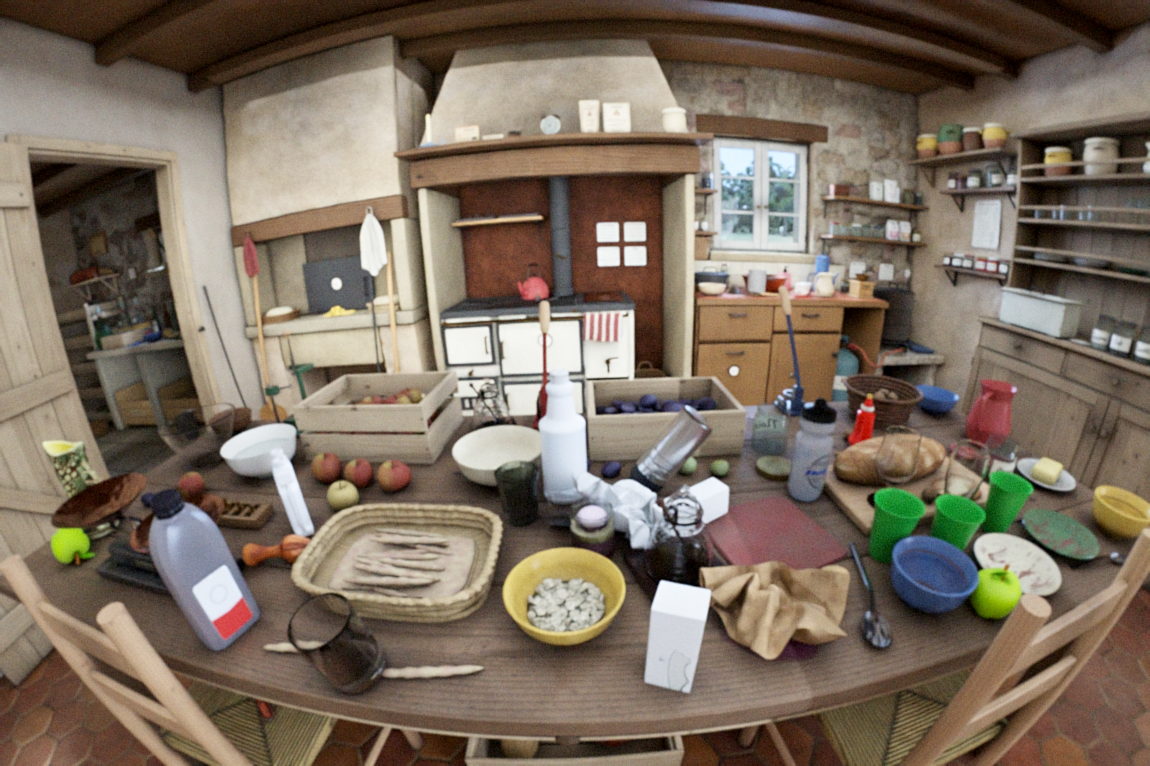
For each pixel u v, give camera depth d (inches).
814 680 16.23
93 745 26.35
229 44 61.05
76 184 90.36
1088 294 57.88
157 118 61.52
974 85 77.63
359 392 47.00
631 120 86.08
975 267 92.50
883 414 38.98
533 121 86.57
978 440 34.52
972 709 12.54
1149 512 16.95
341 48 76.47
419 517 28.95
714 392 44.30
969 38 60.03
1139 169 41.09
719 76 103.78
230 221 90.40
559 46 85.82
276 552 24.28
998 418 32.64
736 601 21.00
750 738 35.09
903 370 124.04
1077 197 56.48
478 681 17.71
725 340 106.01
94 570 20.80
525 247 120.82
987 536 21.72
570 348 102.67
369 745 36.28
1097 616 12.58
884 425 39.61
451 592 22.73
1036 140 60.61
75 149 44.29
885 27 58.76
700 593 16.19
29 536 36.68
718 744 36.46
